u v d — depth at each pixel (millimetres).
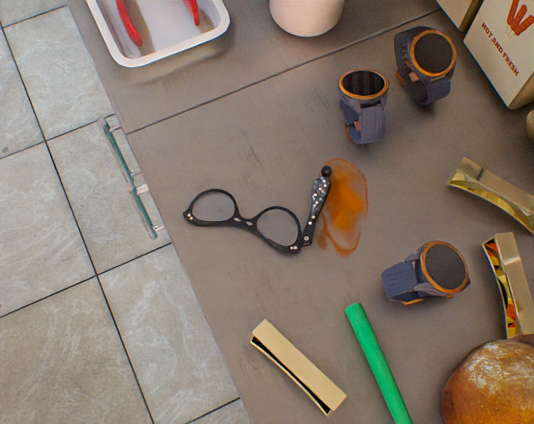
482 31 605
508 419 453
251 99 625
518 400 454
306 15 615
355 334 535
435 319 540
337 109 621
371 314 542
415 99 617
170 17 663
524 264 560
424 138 609
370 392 516
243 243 566
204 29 657
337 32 658
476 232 571
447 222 575
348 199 583
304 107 622
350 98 551
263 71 638
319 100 625
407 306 544
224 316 540
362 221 575
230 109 621
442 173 594
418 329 537
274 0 624
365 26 661
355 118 611
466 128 613
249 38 654
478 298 547
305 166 597
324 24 633
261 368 523
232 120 616
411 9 670
